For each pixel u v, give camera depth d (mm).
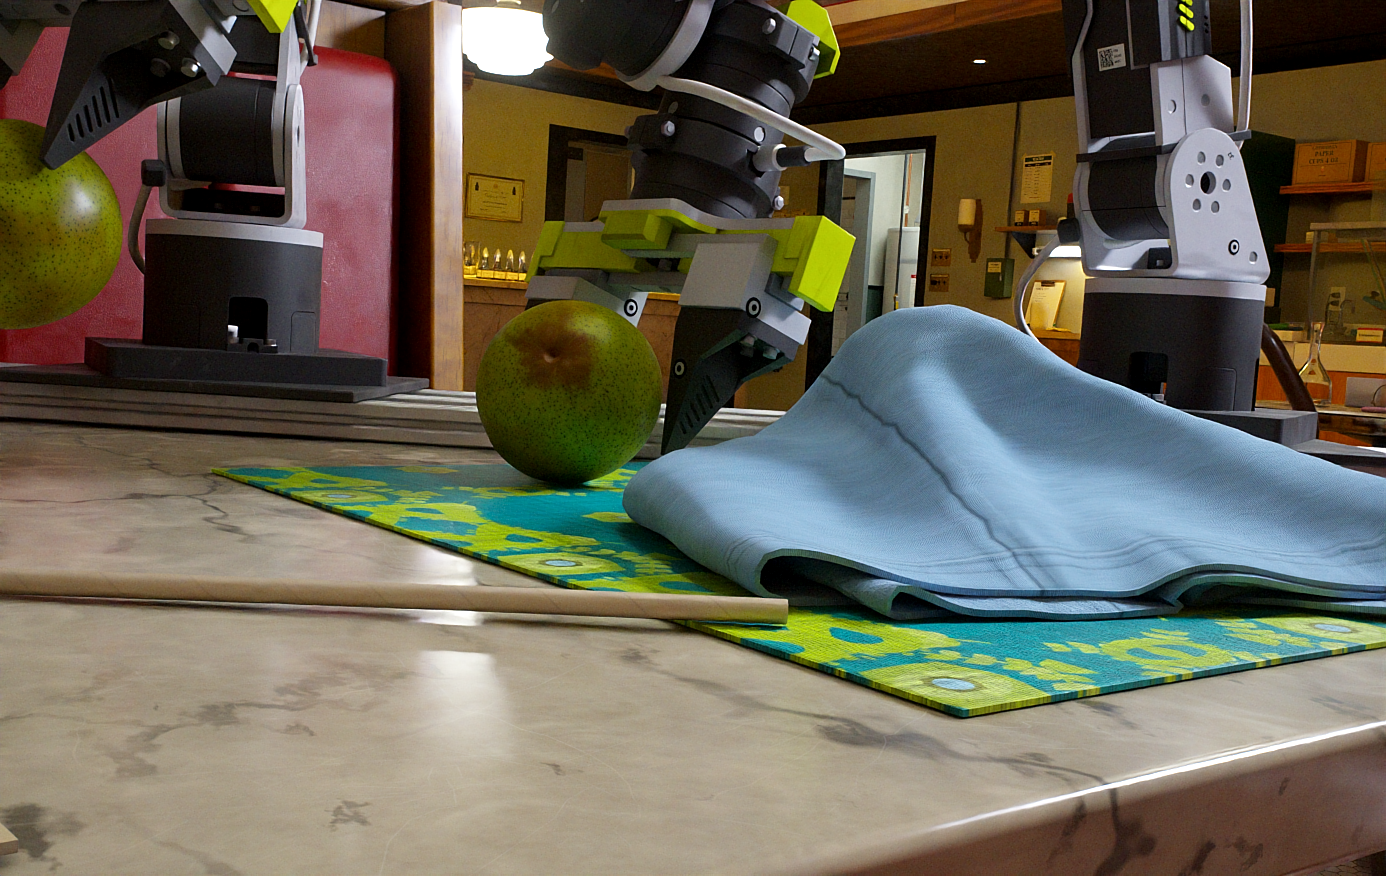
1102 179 791
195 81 538
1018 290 866
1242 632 367
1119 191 781
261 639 302
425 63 1326
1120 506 432
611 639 321
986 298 8874
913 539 402
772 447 480
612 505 539
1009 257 8738
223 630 309
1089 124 797
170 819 197
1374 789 291
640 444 590
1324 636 369
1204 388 767
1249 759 264
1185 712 289
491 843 194
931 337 490
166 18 517
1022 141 8669
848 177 11216
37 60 1146
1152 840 246
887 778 233
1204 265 771
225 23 541
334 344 1301
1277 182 7268
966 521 404
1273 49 7281
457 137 1335
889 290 11095
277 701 257
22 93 1140
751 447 480
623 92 9667
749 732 254
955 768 241
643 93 9749
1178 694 304
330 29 1352
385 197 1328
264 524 456
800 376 10191
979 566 381
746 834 203
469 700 264
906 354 485
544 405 565
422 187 1331
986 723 270
